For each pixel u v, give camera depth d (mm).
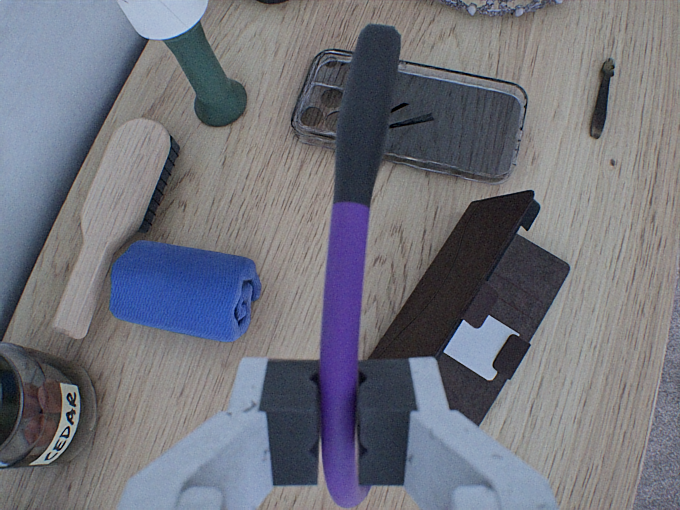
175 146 408
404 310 342
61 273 396
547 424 327
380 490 325
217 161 411
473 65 415
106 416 358
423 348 290
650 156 376
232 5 462
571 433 323
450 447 77
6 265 393
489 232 314
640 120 386
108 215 368
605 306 346
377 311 361
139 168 378
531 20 424
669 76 396
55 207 432
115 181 377
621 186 371
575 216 368
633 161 376
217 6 464
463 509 66
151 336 373
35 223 414
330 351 91
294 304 369
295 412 86
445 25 431
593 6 424
